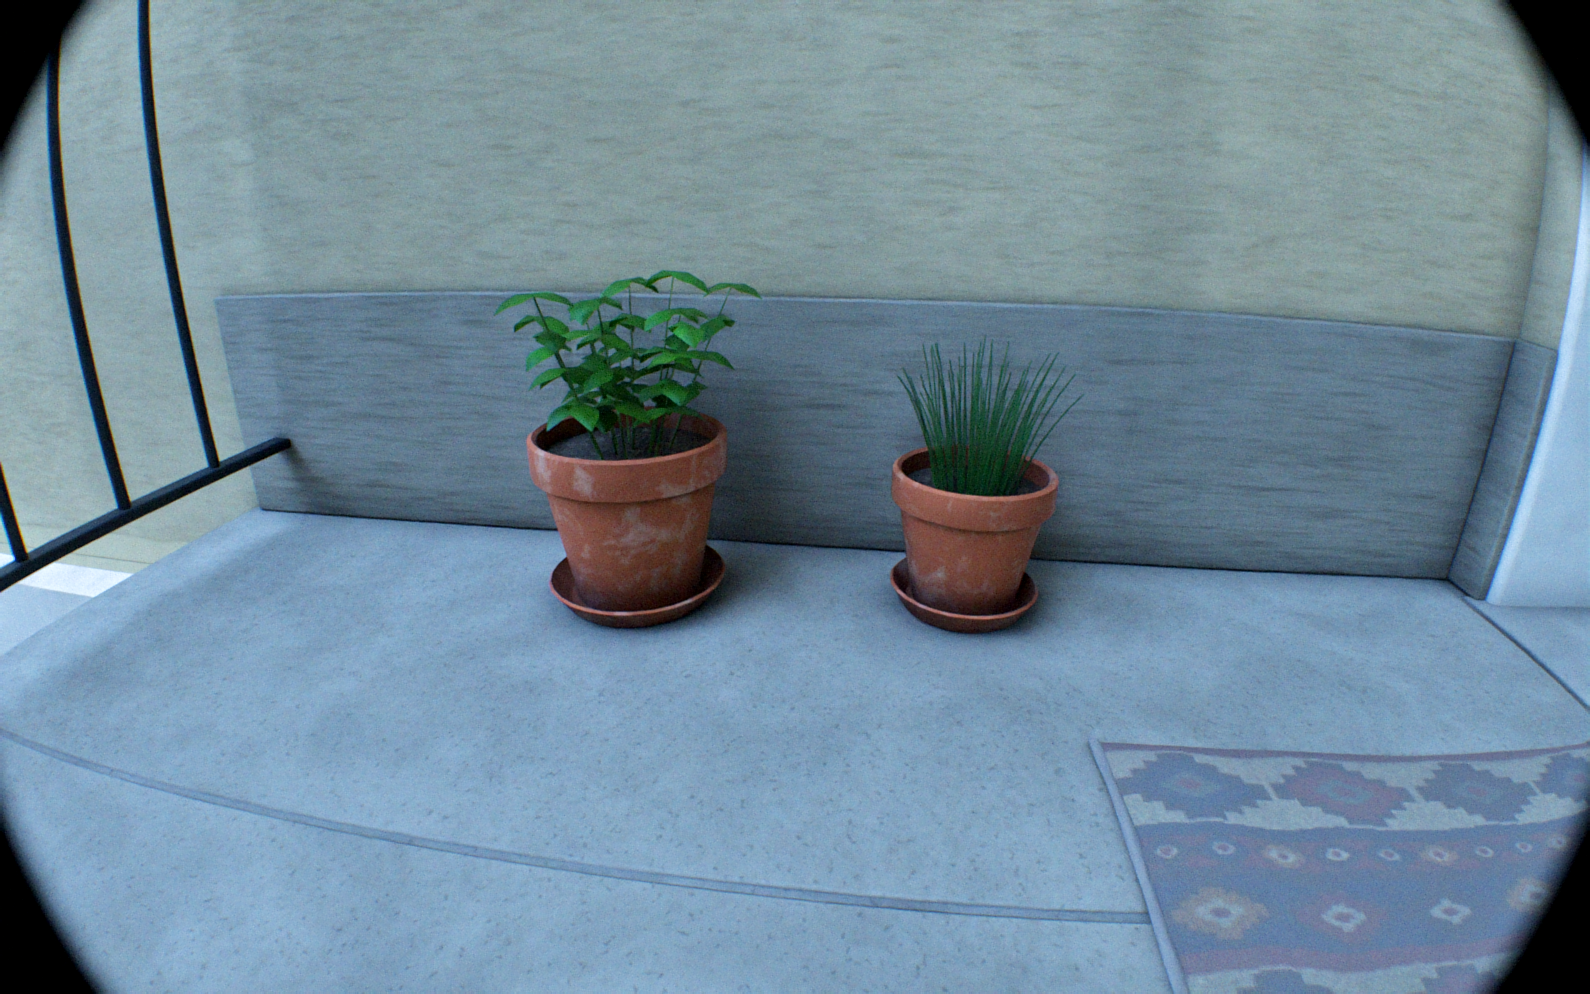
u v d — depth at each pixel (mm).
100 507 915
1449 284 633
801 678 575
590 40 652
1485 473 674
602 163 690
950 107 640
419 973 336
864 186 672
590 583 638
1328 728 511
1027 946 360
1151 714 534
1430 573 722
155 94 707
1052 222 664
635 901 384
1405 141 597
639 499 579
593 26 647
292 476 841
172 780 442
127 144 730
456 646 608
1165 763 477
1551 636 606
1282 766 469
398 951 346
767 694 556
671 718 528
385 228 735
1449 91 574
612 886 393
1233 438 700
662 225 705
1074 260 673
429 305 747
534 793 456
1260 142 616
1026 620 659
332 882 382
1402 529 710
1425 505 698
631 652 605
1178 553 748
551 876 397
